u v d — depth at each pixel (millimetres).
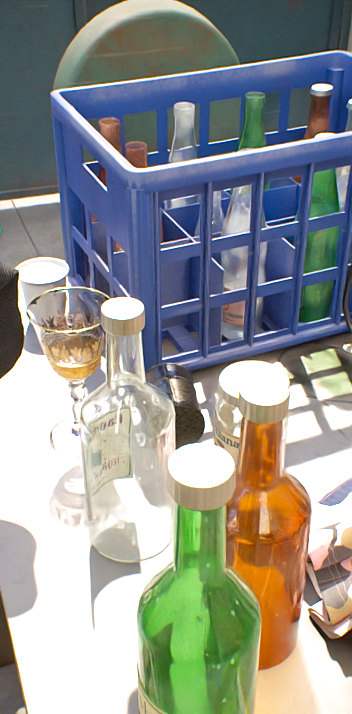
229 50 1299
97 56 1236
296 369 1040
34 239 3228
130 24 1229
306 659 701
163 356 1044
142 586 762
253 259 977
